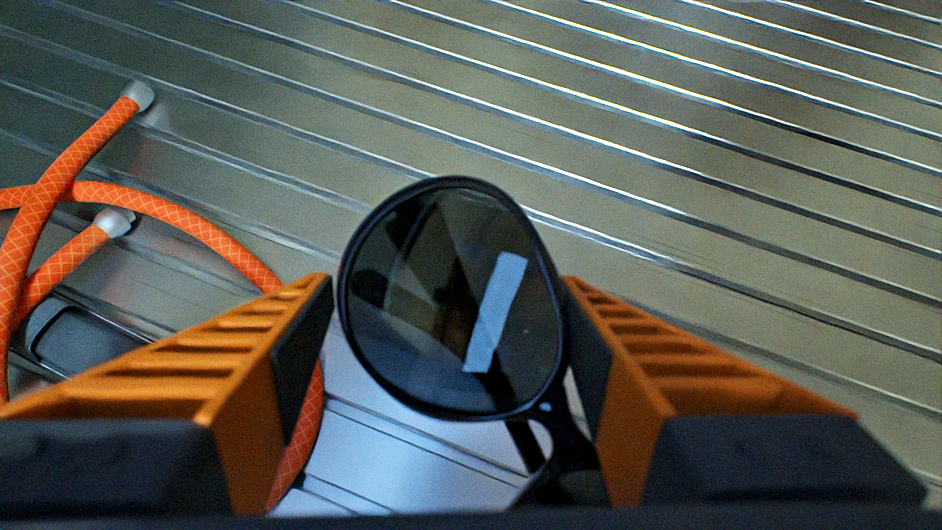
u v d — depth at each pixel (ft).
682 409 0.254
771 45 1.716
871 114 1.594
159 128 1.371
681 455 0.205
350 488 0.989
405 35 1.613
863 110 1.597
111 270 1.169
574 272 1.251
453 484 1.006
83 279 1.154
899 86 1.663
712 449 0.203
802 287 1.276
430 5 1.691
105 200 1.143
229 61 1.515
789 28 1.767
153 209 1.135
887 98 1.631
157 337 1.142
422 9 1.681
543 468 0.345
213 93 1.443
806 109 1.581
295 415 0.310
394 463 1.016
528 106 1.504
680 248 1.305
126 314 1.162
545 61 1.601
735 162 1.457
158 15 1.578
